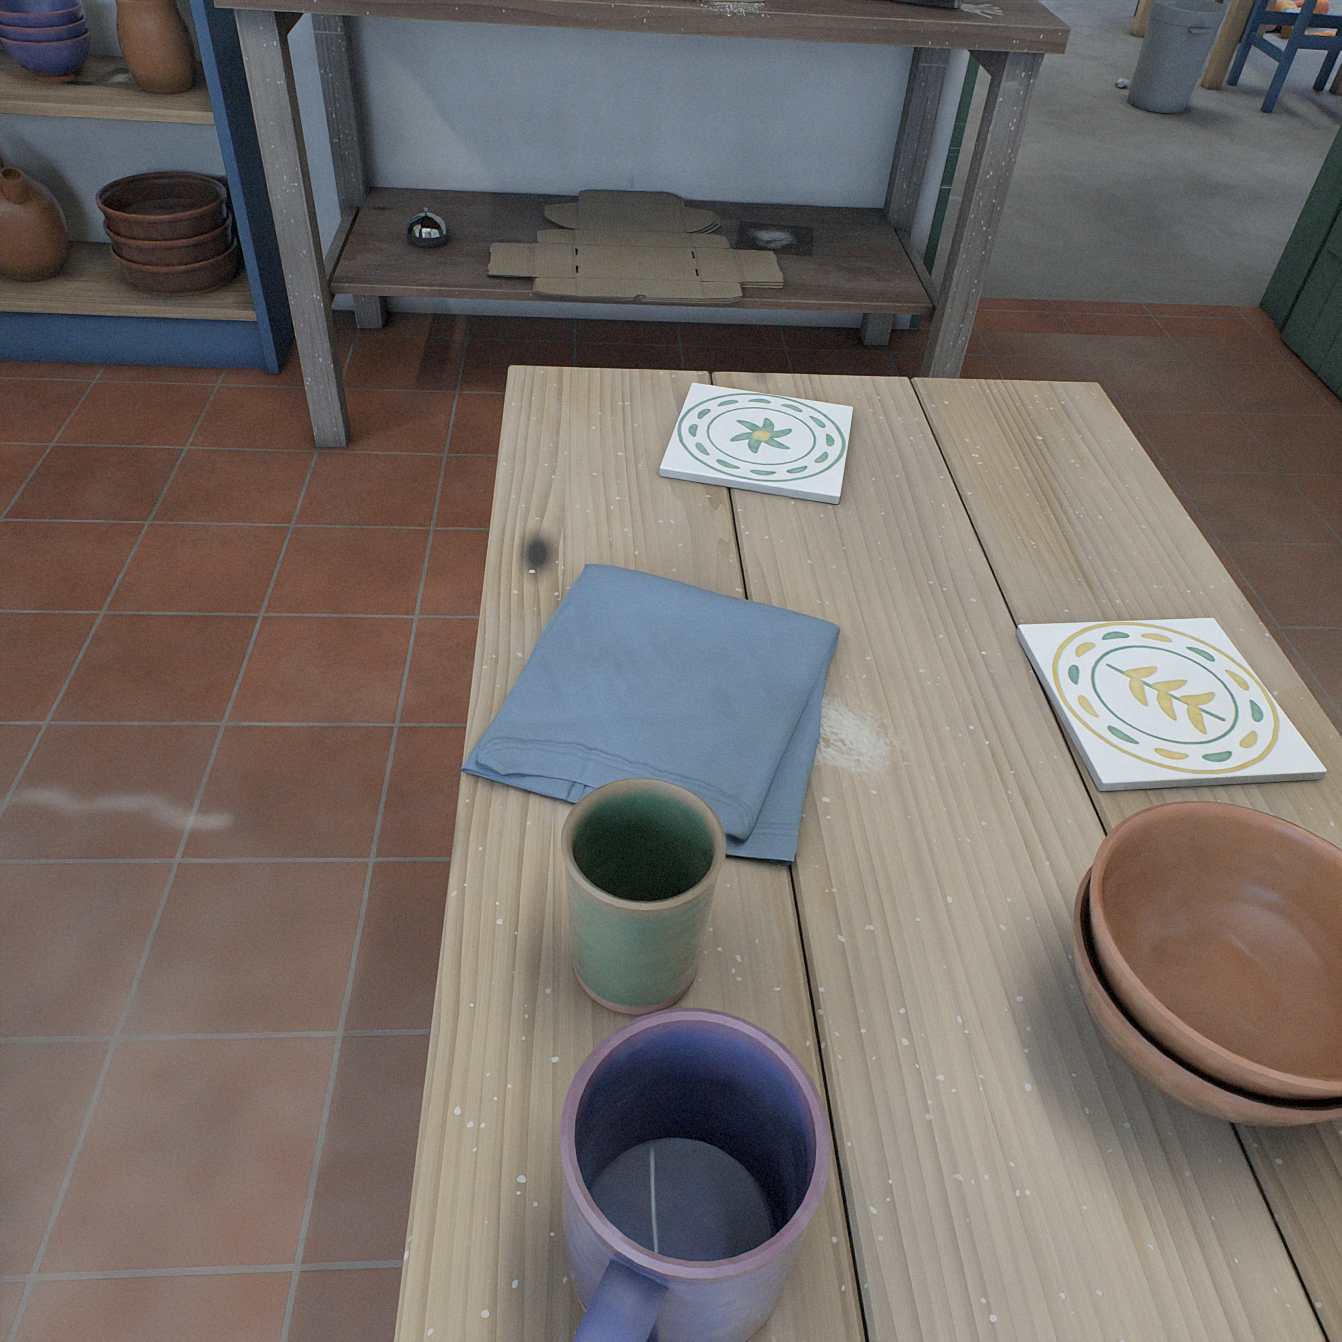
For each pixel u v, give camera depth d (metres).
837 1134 0.444
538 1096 0.446
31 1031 1.251
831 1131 0.451
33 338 2.306
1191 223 3.361
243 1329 1.047
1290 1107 0.396
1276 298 2.857
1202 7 4.134
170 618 1.775
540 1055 0.459
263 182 2.242
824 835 0.554
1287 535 2.143
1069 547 0.751
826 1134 0.344
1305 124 4.197
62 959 1.319
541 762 0.568
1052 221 3.307
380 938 1.365
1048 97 4.274
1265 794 0.593
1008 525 0.766
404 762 1.579
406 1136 1.188
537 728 0.584
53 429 2.157
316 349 2.028
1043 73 4.526
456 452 2.185
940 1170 0.434
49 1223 1.105
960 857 0.549
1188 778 0.588
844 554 0.730
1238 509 2.201
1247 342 2.769
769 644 0.642
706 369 2.500
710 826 0.443
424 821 1.503
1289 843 0.467
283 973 1.322
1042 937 0.517
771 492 0.775
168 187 2.351
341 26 2.125
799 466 0.791
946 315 2.044
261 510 2.004
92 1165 1.148
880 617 0.683
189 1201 1.128
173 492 2.028
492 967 0.488
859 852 0.547
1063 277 3.003
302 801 1.516
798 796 0.561
